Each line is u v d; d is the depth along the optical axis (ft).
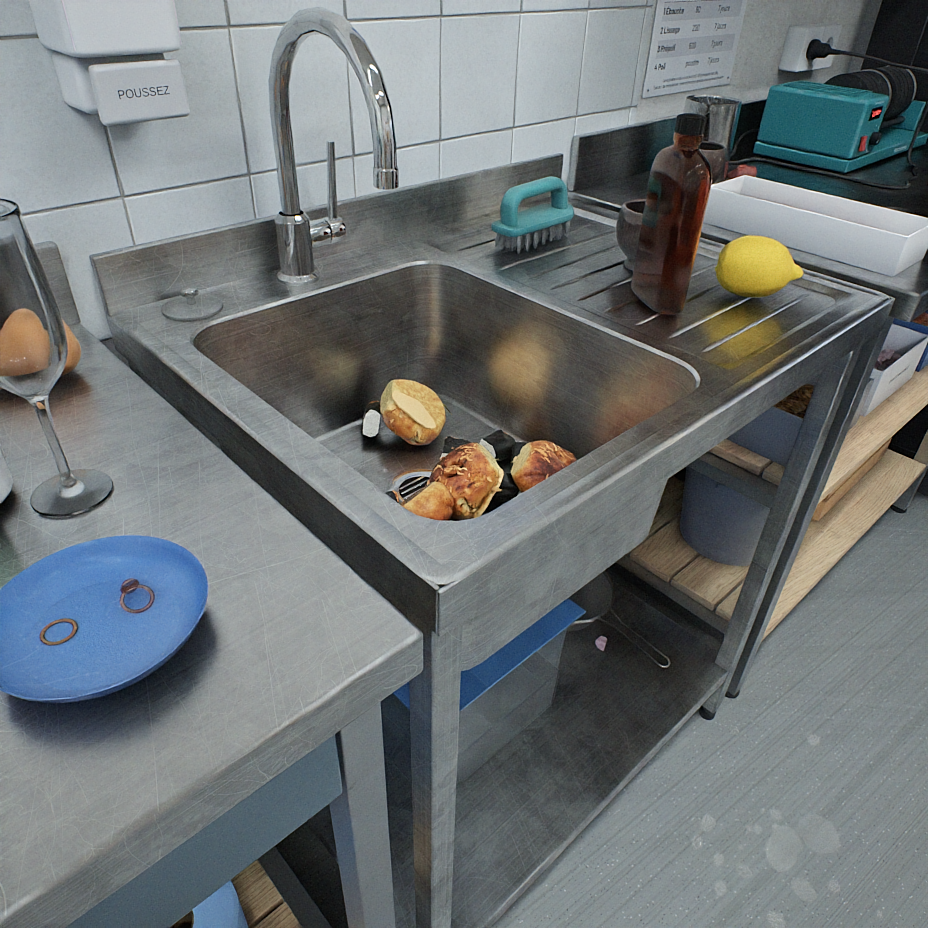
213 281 2.893
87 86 2.158
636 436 2.108
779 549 3.843
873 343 3.302
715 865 3.989
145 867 1.212
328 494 1.847
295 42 2.386
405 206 3.384
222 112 2.661
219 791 1.257
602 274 3.190
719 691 4.535
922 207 4.088
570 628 4.518
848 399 3.488
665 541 5.315
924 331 5.000
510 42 3.424
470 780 3.798
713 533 5.007
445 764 2.134
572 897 3.835
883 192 4.322
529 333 2.988
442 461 2.775
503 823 3.618
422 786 2.205
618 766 3.886
